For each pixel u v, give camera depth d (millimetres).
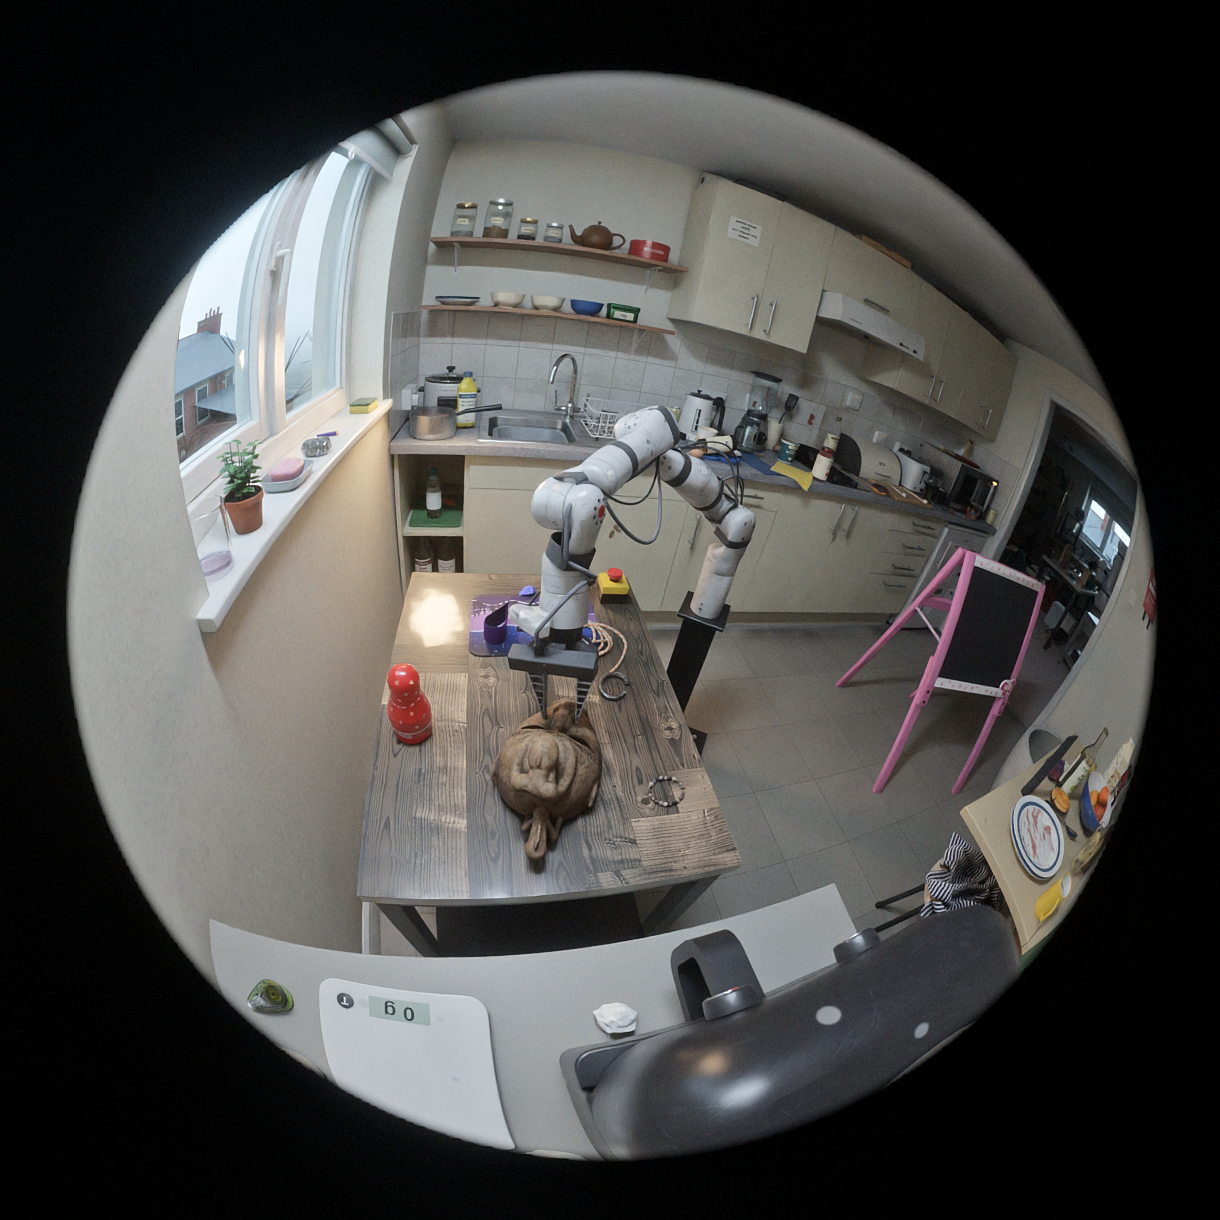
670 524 1941
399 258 1084
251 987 231
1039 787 807
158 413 261
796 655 2384
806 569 2271
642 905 1226
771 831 1496
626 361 1998
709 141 1038
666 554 2033
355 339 1126
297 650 749
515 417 1912
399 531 1705
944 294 1654
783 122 663
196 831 336
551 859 635
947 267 1405
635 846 675
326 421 1058
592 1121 153
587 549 635
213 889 329
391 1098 180
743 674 2186
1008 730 2120
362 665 1234
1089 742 1560
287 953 294
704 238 1450
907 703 2197
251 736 537
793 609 2432
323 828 786
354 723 1118
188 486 483
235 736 487
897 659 2527
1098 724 1504
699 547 2046
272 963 275
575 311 1691
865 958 179
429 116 603
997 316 1637
